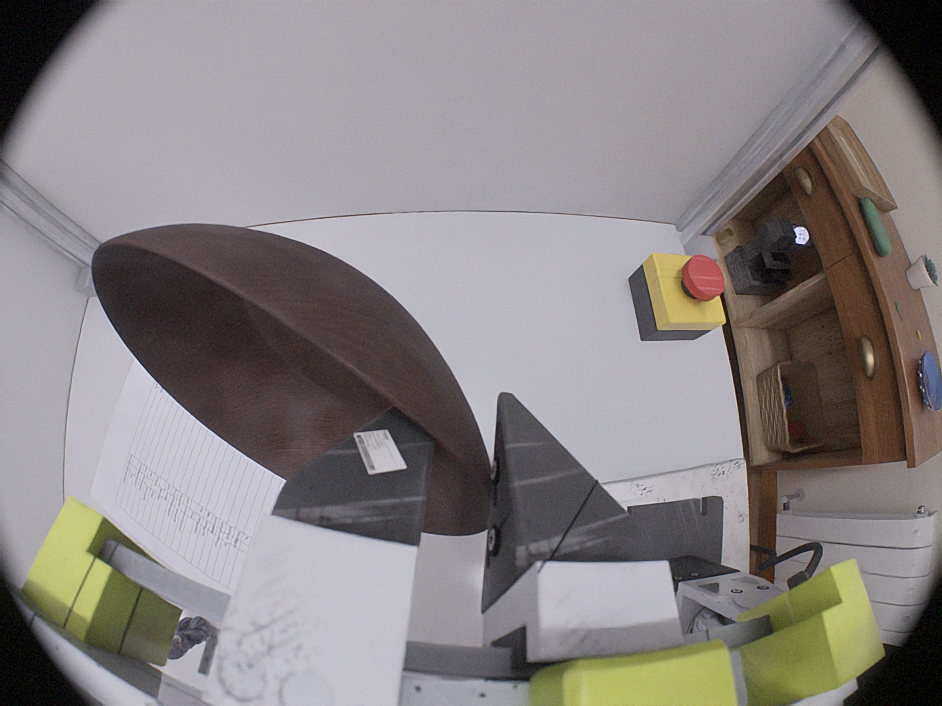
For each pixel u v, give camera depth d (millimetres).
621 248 358
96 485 247
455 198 335
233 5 122
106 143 177
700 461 303
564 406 309
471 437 88
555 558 56
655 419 311
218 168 249
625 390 316
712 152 259
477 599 260
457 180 310
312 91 200
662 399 317
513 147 273
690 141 251
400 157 276
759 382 965
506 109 234
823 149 573
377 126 241
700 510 267
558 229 358
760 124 215
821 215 623
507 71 201
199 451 272
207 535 252
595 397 313
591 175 305
